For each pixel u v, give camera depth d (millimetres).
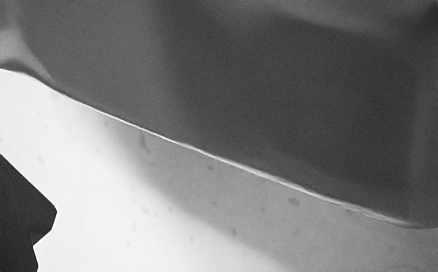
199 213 229
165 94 162
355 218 202
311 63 136
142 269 246
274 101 143
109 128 241
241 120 149
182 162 229
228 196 222
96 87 177
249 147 150
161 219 238
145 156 236
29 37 191
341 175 136
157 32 160
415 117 125
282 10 139
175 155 229
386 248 199
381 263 201
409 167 127
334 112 135
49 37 184
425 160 126
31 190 63
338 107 134
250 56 145
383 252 200
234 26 147
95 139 245
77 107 246
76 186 254
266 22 141
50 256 268
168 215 236
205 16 151
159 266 242
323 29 133
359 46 129
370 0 130
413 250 195
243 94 148
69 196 257
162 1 158
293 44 138
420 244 194
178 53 157
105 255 254
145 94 166
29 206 61
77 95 184
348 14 131
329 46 133
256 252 221
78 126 248
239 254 225
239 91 148
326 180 139
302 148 141
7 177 61
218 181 223
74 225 258
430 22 123
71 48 179
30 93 256
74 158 252
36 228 60
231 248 226
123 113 174
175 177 231
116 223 248
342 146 135
